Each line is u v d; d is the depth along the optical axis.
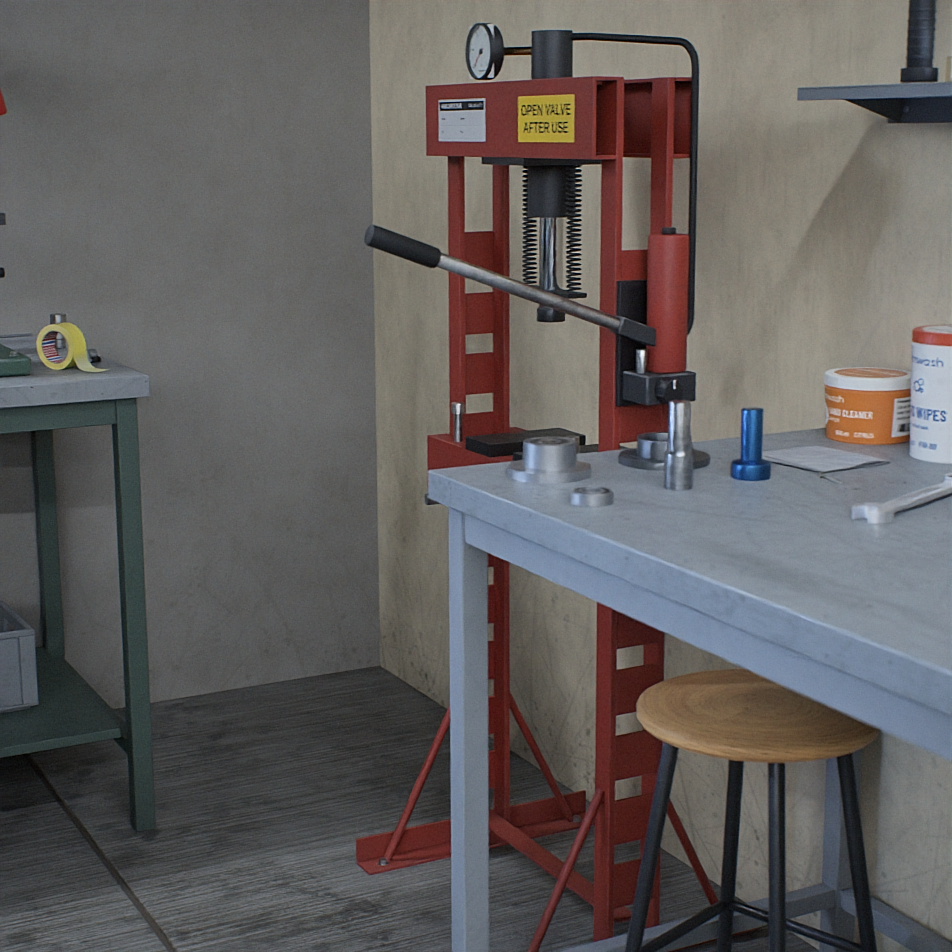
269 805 3.446
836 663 1.539
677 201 2.976
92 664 3.981
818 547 1.829
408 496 4.087
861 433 2.419
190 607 4.071
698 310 2.952
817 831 2.796
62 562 3.905
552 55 2.714
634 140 2.715
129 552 3.210
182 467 4.001
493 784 3.267
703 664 3.044
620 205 2.533
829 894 2.662
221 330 3.987
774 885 2.128
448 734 3.845
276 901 3.016
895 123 2.471
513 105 2.687
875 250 2.536
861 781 2.684
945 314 2.418
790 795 2.852
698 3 2.866
